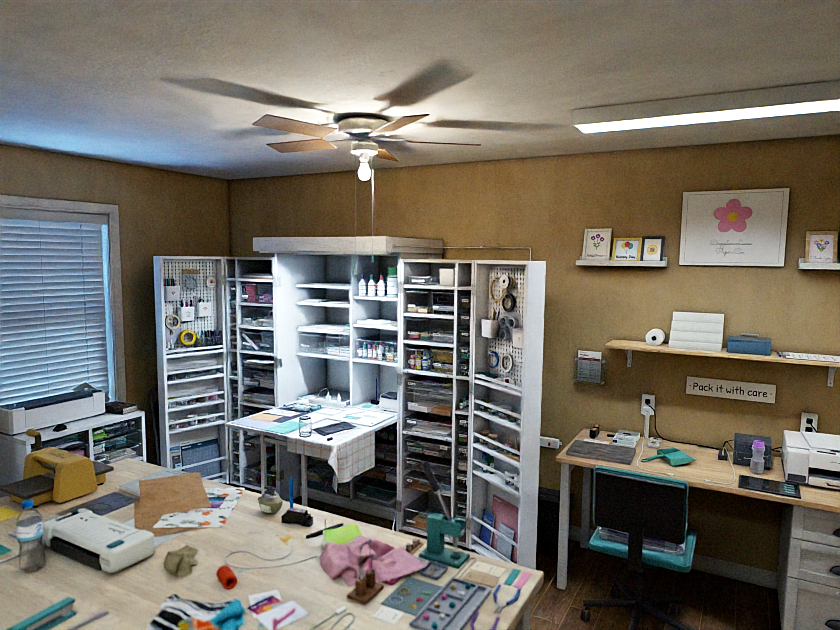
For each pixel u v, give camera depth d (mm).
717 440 3310
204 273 4276
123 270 4179
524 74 2031
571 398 3695
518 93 2266
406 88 2216
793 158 3023
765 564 3246
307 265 4320
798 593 2644
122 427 3844
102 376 4137
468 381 3608
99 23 1625
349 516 4063
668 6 1473
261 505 2031
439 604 1501
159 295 4000
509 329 3220
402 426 3653
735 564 3314
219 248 4927
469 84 2156
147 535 1726
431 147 3398
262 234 4833
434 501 3998
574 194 3578
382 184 4233
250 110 2581
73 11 1547
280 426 3559
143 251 4308
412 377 3728
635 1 1447
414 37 1701
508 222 3797
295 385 4283
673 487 2503
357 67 1977
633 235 3433
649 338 3295
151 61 1940
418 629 1416
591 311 3589
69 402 3623
